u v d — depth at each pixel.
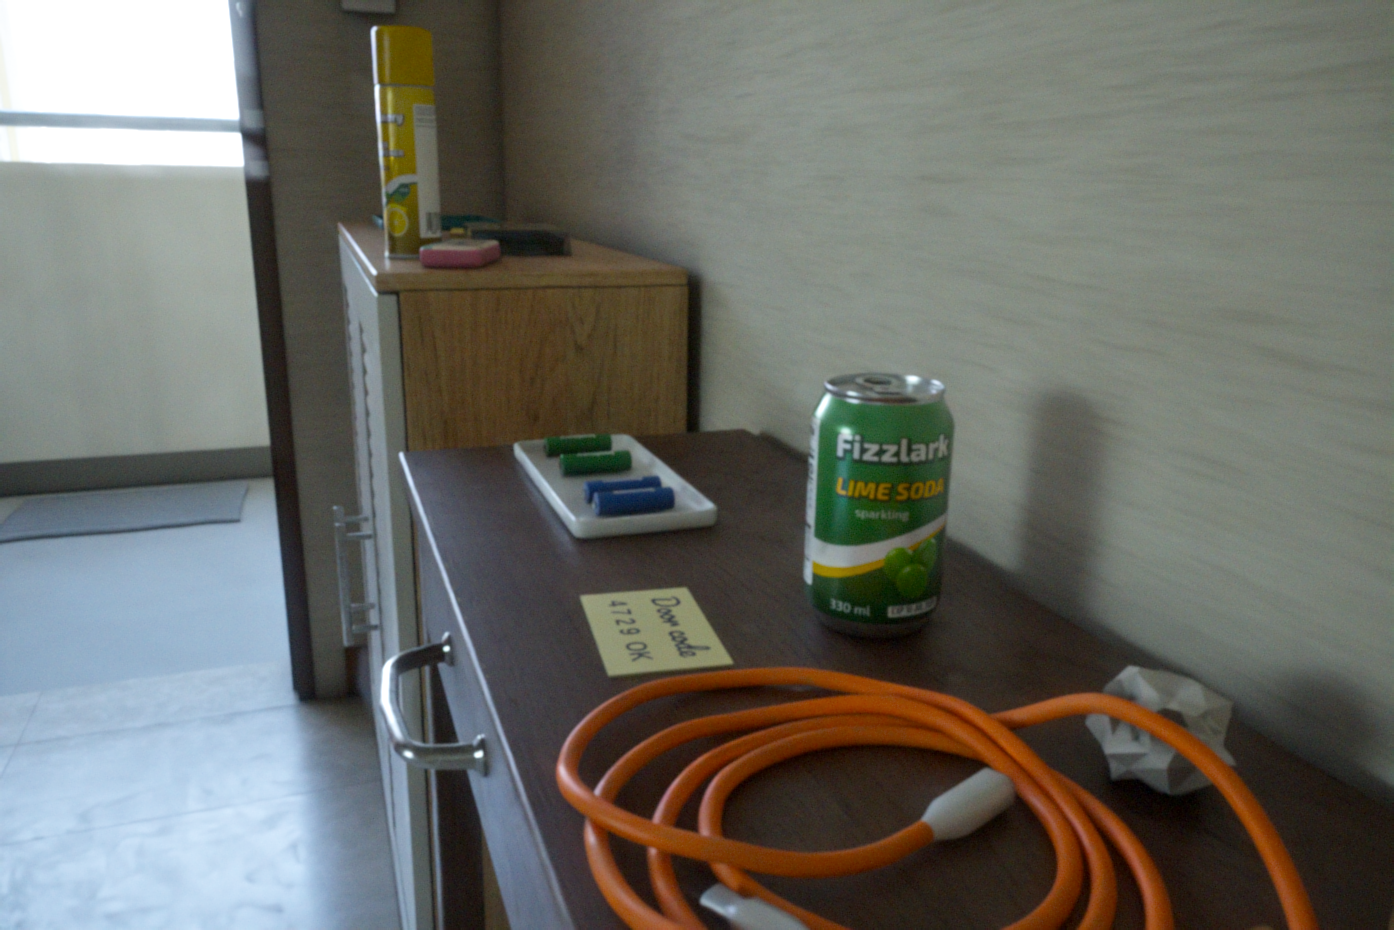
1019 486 0.579
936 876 0.330
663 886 0.309
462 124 1.915
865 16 0.695
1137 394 0.491
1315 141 0.397
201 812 1.723
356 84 1.840
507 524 0.648
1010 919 0.312
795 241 0.819
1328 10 0.388
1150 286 0.479
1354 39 0.380
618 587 0.553
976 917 0.312
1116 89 0.489
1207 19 0.439
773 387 0.879
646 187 1.160
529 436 0.997
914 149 0.652
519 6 1.712
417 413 0.956
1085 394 0.524
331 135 1.847
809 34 0.771
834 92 0.742
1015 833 0.352
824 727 0.406
